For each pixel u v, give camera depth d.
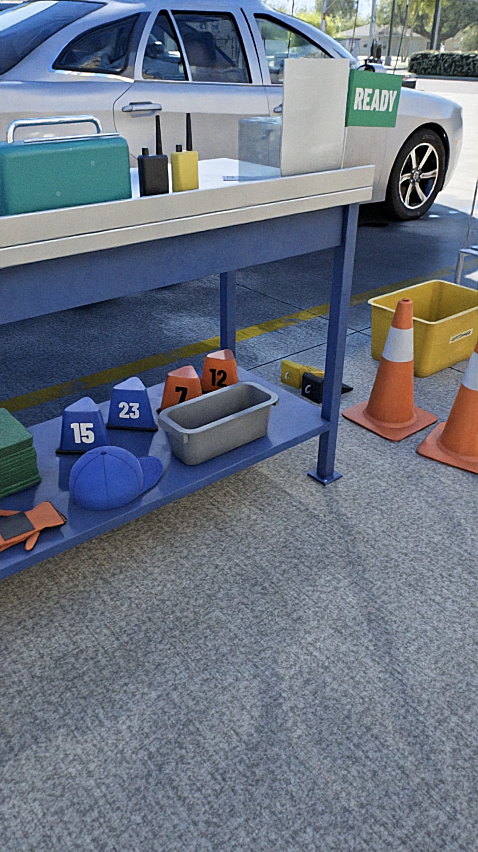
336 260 1.749
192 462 1.752
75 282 1.270
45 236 1.149
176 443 1.757
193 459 1.746
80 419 1.766
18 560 1.430
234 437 1.808
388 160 4.787
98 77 3.308
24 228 1.120
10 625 1.555
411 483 2.079
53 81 3.190
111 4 3.455
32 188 1.127
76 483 1.577
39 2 3.667
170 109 3.545
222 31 19.162
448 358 2.800
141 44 3.427
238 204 1.393
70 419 1.765
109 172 1.215
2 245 1.107
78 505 1.597
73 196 1.184
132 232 1.256
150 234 1.284
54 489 1.660
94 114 3.288
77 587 1.666
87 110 3.260
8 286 1.188
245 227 1.488
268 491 2.034
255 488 2.047
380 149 4.704
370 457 2.209
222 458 1.792
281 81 5.128
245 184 1.385
